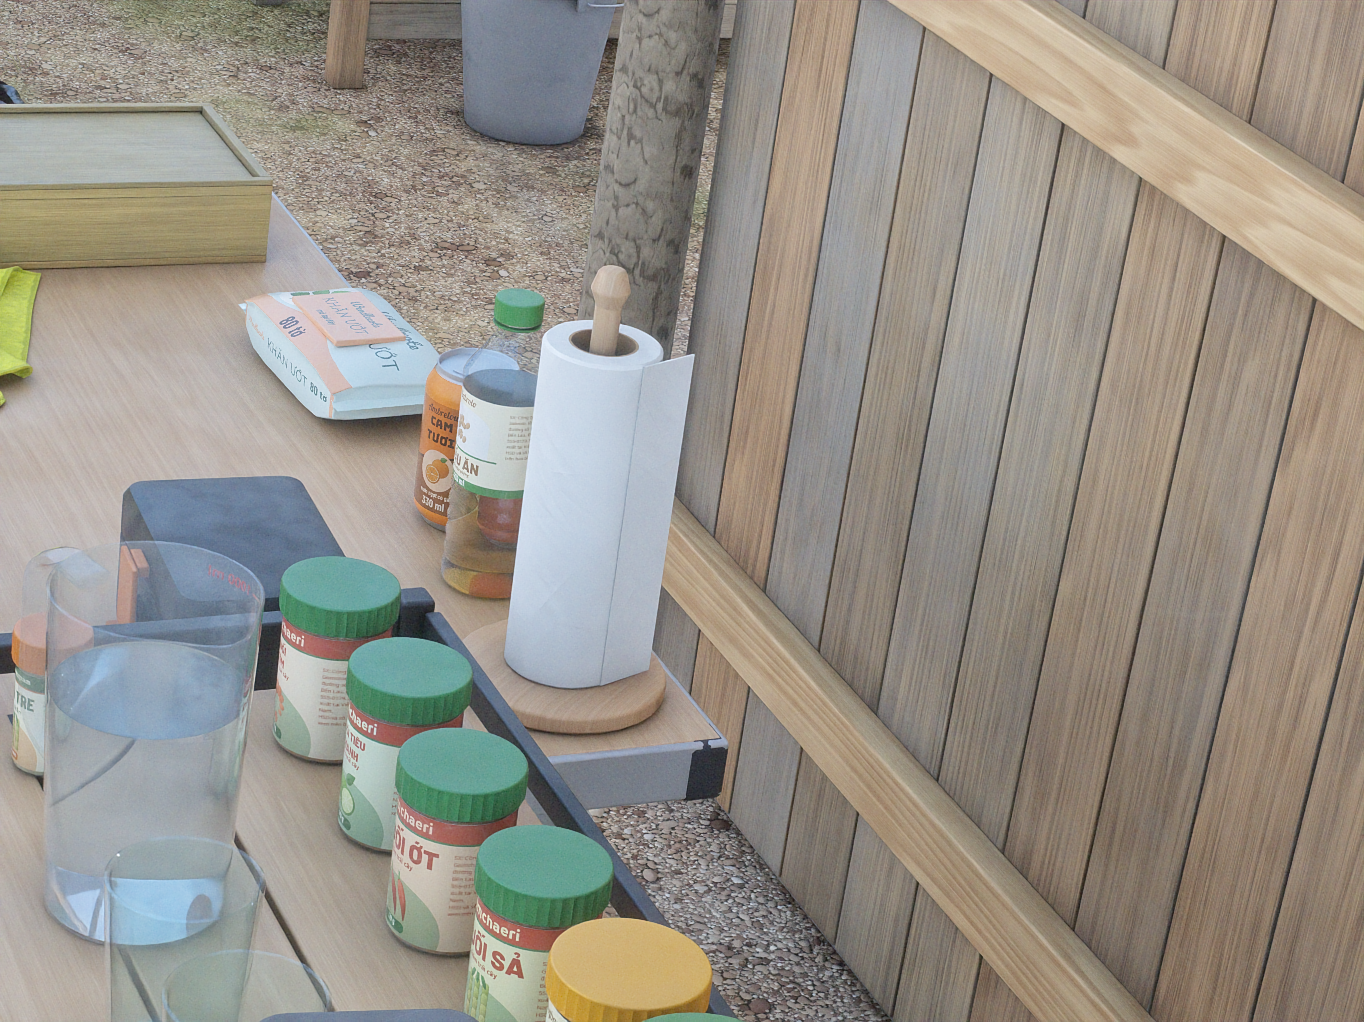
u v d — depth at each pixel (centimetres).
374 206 498.3
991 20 274.3
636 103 329.2
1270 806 250.7
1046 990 276.4
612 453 199.4
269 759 178.5
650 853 337.9
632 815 344.3
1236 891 255.7
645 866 335.4
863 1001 318.2
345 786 171.0
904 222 297.7
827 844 320.1
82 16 563.0
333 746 177.9
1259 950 253.3
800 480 320.3
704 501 341.0
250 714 182.6
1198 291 255.1
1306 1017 248.2
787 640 320.2
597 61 532.8
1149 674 265.1
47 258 261.3
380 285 469.6
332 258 476.6
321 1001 158.4
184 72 543.4
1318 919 245.9
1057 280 274.1
